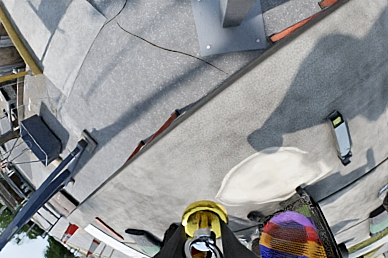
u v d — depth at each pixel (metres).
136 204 0.232
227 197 0.174
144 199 0.216
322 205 0.158
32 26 0.726
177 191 0.187
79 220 0.452
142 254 0.465
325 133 0.108
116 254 5.529
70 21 0.715
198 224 0.088
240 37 0.677
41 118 1.360
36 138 1.201
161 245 0.222
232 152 0.140
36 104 1.281
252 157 0.138
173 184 0.181
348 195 0.139
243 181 0.155
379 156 0.099
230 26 0.645
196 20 0.673
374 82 0.070
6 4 0.574
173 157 0.157
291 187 0.147
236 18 0.508
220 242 0.260
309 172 0.133
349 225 0.179
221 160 0.147
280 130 0.118
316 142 0.115
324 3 0.415
